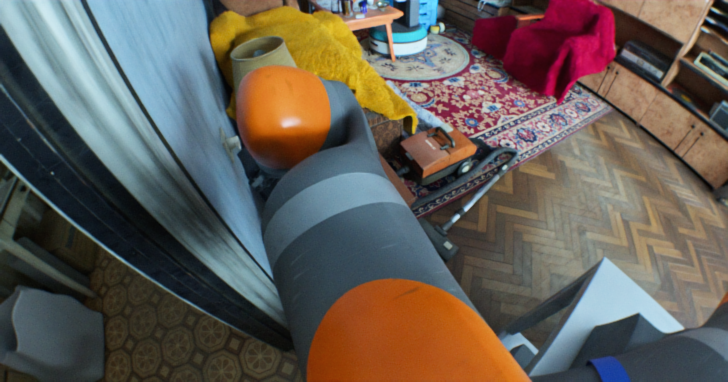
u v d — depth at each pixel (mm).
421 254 171
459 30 3197
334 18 1786
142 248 357
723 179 1321
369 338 120
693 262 1141
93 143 234
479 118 2029
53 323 811
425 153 1500
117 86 216
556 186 1593
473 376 97
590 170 1662
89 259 1334
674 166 1643
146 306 1219
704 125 1369
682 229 1292
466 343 111
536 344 1045
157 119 299
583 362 363
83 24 164
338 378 112
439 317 124
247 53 822
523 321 853
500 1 2730
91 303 1205
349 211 194
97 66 192
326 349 127
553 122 1987
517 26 2127
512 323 961
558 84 2010
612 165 1682
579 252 1301
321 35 1323
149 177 298
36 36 144
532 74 2168
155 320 1174
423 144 1541
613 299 460
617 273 494
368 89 1331
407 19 2556
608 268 505
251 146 306
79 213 276
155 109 301
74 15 154
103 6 202
